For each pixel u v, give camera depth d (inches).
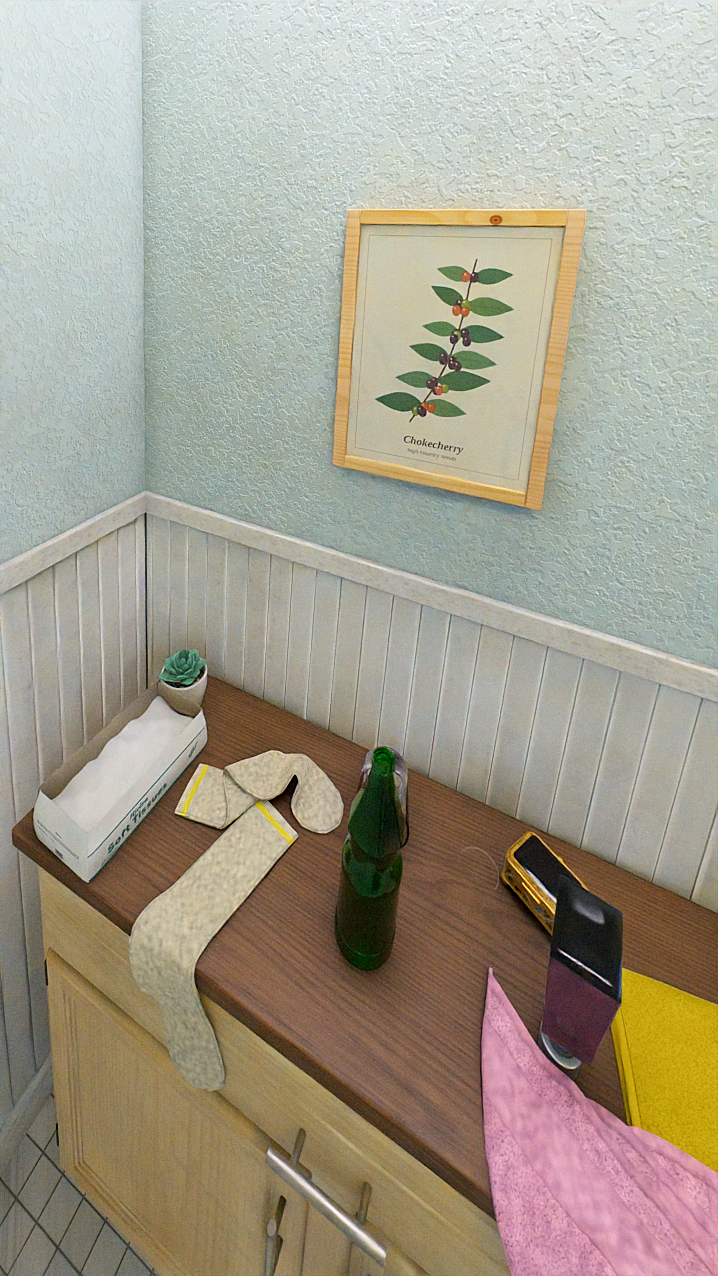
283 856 27.38
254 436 34.07
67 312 30.52
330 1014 21.72
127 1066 27.94
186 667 35.10
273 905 25.27
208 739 33.73
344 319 28.80
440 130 25.94
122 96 31.82
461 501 28.79
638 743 27.01
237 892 25.51
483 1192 17.82
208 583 38.15
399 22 25.89
